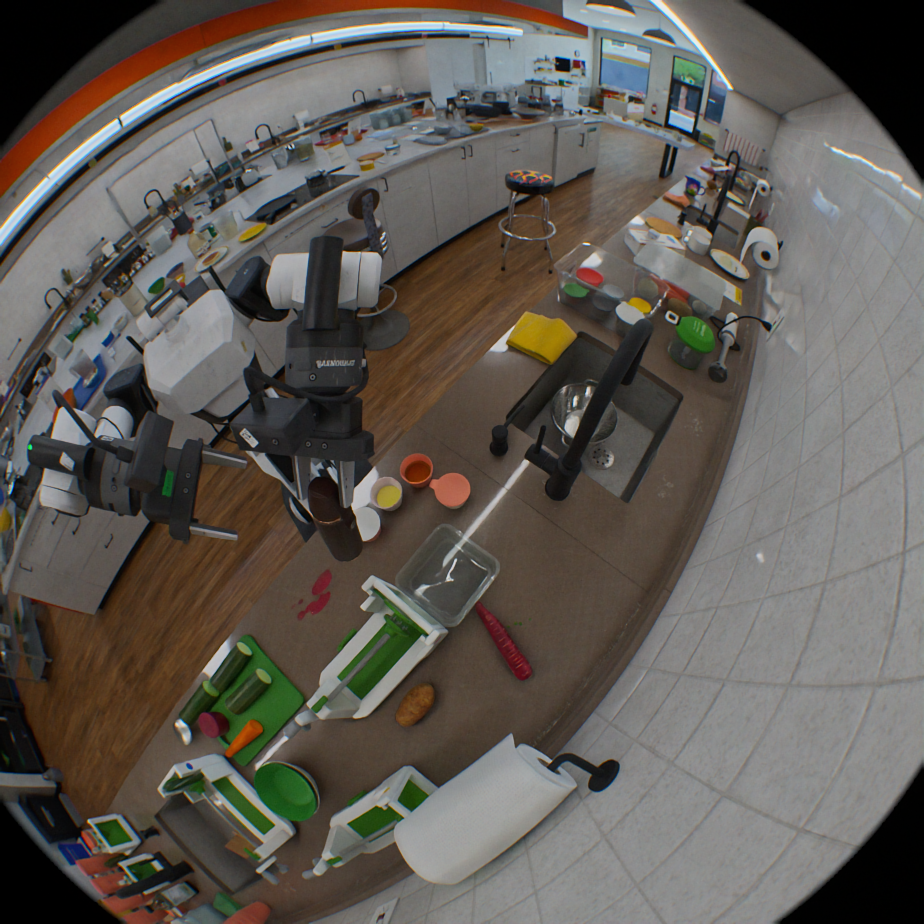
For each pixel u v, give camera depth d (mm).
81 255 1979
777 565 300
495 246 2575
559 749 496
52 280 1771
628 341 437
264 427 281
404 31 1327
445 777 550
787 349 541
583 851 208
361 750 582
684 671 362
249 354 723
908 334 111
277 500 1826
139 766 507
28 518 864
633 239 1086
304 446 384
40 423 1130
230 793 490
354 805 498
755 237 776
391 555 750
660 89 4733
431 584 720
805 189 496
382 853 461
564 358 1005
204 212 1817
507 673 635
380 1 533
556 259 2465
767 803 90
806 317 458
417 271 2492
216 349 635
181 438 1698
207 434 1857
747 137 1564
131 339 584
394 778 485
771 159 1387
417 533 764
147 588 1660
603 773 318
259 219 1468
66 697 1258
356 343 361
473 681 634
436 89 3490
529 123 2037
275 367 2035
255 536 1753
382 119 2092
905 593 79
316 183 1550
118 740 1190
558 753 492
